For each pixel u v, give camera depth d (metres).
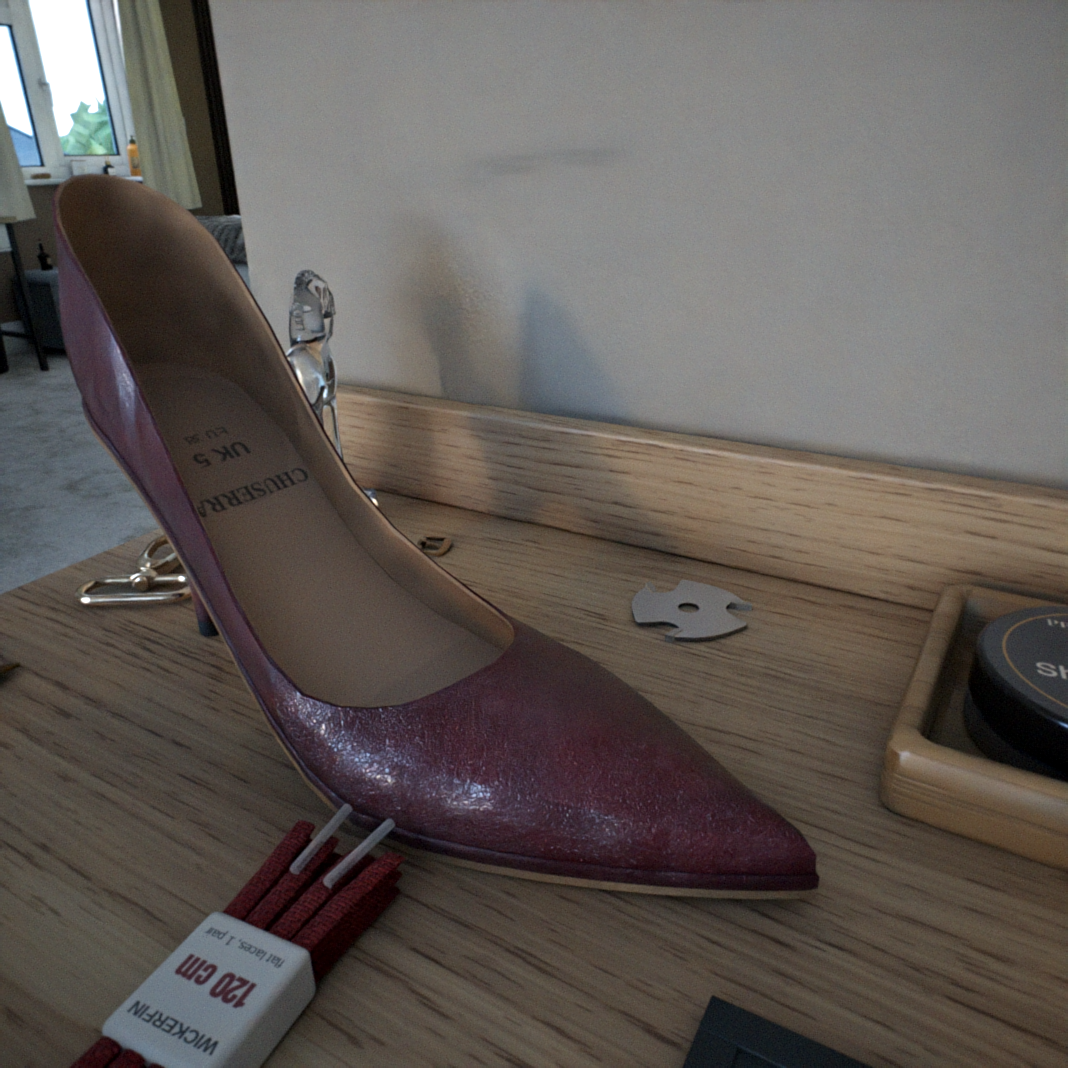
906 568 0.311
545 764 0.198
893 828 0.213
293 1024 0.168
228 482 0.263
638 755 0.199
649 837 0.189
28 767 0.241
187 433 0.267
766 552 0.338
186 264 0.278
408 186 0.403
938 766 0.205
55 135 4.937
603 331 0.378
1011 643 0.234
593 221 0.362
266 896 0.183
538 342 0.398
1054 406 0.299
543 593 0.332
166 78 5.117
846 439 0.341
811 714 0.257
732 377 0.356
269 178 0.445
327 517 0.275
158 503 0.240
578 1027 0.166
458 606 0.271
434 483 0.415
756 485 0.329
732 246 0.336
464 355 0.422
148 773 0.238
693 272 0.348
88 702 0.270
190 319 0.288
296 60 0.410
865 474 0.307
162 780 0.235
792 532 0.329
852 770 0.233
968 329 0.304
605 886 0.194
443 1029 0.166
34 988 0.176
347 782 0.209
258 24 0.413
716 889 0.189
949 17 0.275
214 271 0.276
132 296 0.280
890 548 0.311
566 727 0.205
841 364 0.331
